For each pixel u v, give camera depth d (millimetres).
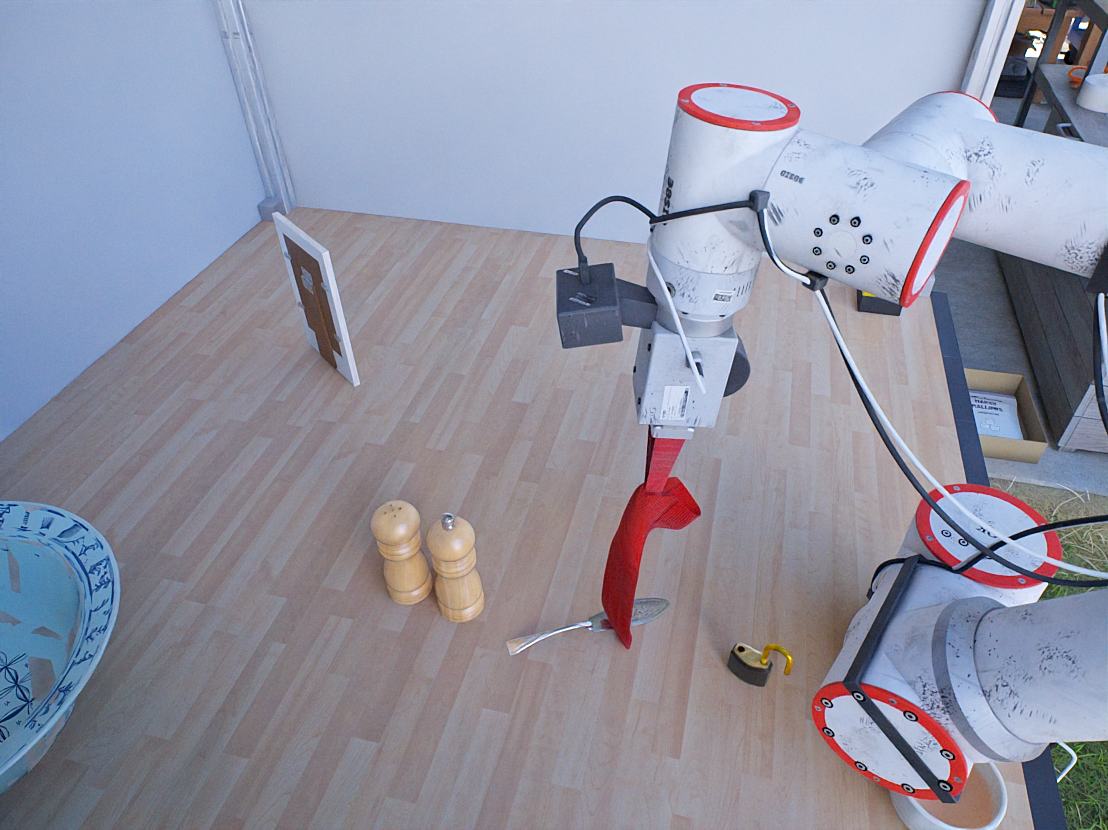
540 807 703
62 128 1103
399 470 1033
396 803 707
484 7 1287
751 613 858
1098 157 468
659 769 728
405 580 844
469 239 1518
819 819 693
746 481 1012
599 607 866
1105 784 1422
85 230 1168
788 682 795
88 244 1177
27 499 999
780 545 931
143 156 1257
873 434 1079
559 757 738
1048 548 654
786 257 497
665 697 783
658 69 1284
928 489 998
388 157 1510
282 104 1491
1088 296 2012
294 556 925
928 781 579
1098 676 464
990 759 542
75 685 662
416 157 1495
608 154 1399
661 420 629
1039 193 476
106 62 1159
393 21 1338
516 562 915
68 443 1080
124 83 1197
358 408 1132
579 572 903
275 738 754
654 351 584
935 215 429
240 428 1100
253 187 1545
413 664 814
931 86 1203
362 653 825
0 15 990
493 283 1392
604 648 826
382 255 1473
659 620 852
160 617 861
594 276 592
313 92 1460
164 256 1336
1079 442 2029
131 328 1288
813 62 1221
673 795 710
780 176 468
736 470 1028
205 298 1363
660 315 581
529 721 765
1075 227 470
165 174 1309
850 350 1229
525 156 1440
